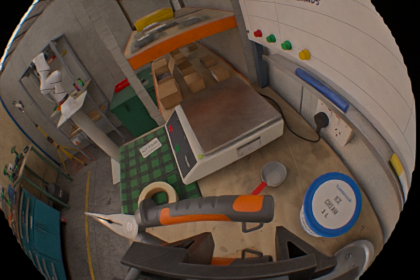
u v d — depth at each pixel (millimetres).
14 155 1359
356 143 295
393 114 126
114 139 2302
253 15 384
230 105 473
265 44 422
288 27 291
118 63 477
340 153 373
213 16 537
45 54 941
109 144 1625
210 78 882
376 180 234
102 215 173
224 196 115
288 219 322
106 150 1629
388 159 138
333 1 138
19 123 1609
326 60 241
